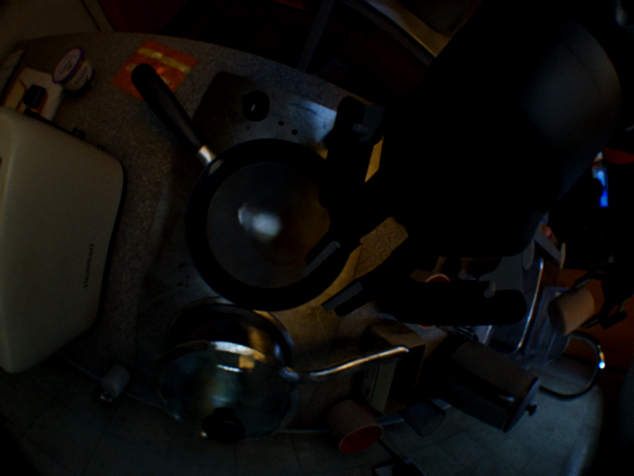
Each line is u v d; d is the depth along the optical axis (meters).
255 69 0.278
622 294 0.119
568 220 2.547
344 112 0.104
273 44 1.178
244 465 0.170
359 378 0.319
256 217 0.260
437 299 0.080
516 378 0.216
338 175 0.110
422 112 0.079
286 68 0.293
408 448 0.255
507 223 0.061
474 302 0.069
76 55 0.122
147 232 0.232
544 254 0.573
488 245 0.066
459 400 0.271
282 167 0.271
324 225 0.286
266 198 0.264
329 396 0.302
